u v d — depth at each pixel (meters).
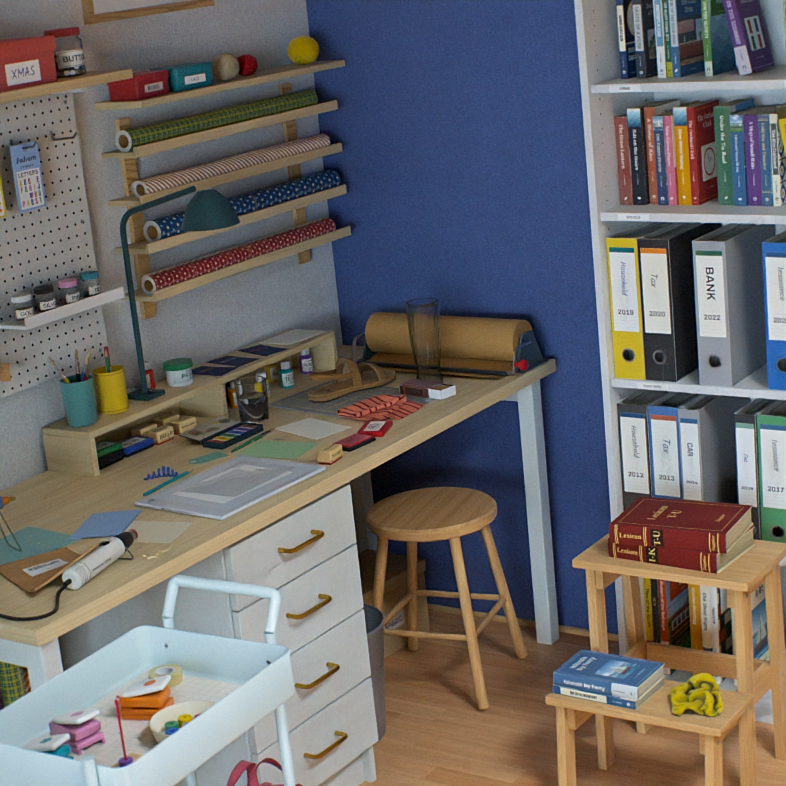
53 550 3.246
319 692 3.582
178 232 3.952
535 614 4.431
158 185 3.873
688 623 4.068
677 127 3.701
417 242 4.443
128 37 3.902
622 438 3.893
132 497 3.523
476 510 4.111
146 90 3.789
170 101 3.822
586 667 3.574
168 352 4.096
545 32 4.065
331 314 4.624
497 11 4.122
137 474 3.675
